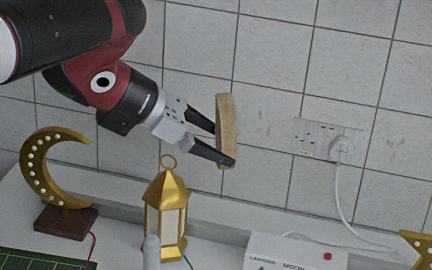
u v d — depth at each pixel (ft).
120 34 3.328
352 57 4.773
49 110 5.593
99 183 5.627
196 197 5.569
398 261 5.135
